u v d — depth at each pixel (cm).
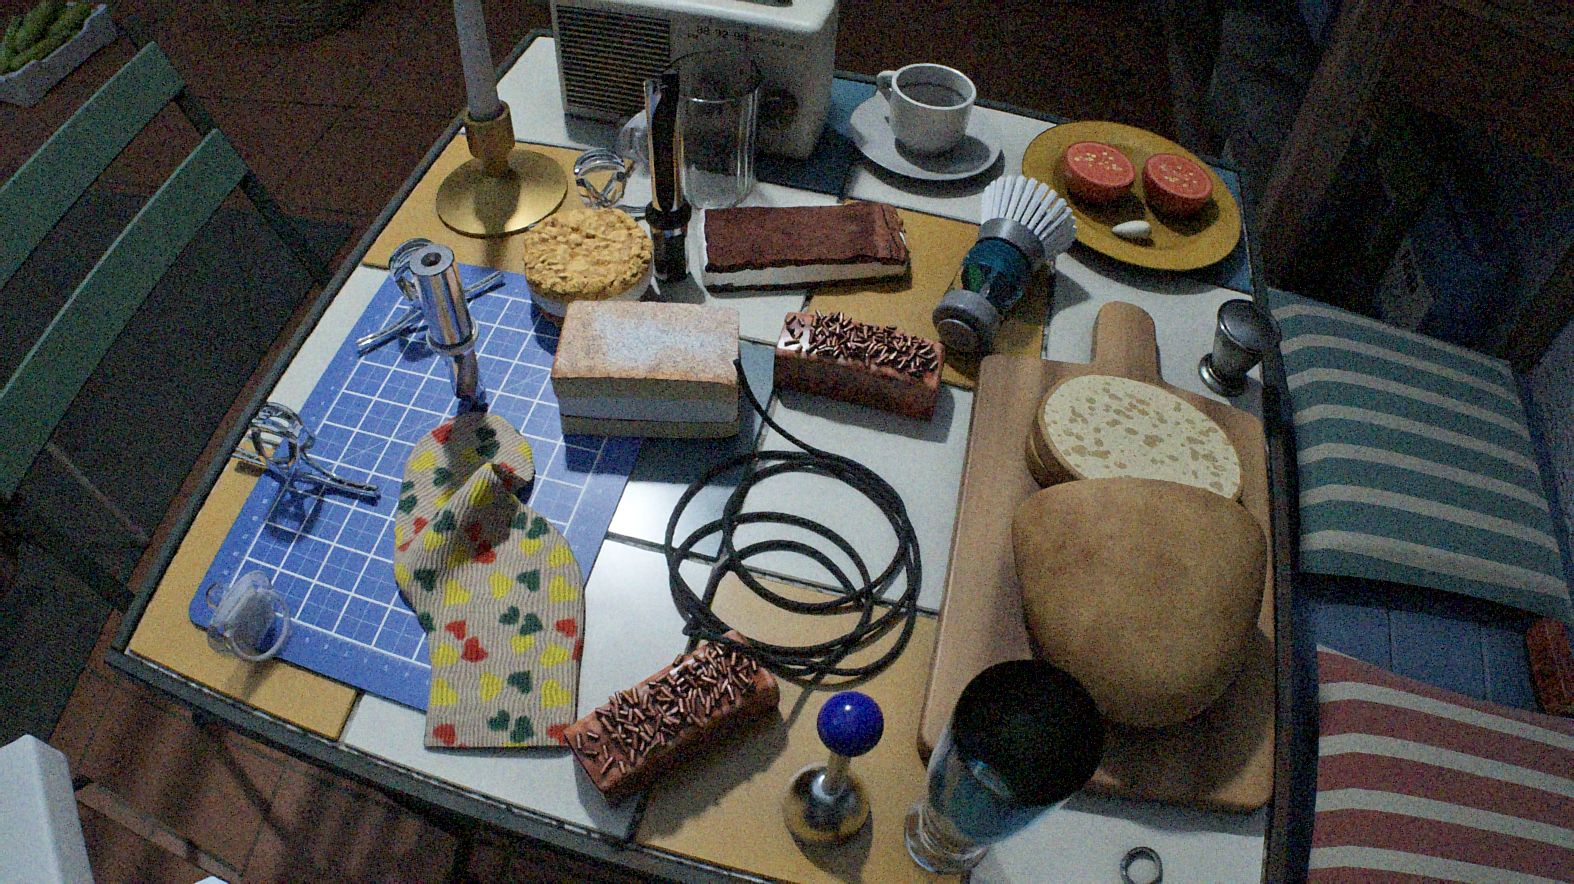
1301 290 132.3
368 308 62.1
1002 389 58.3
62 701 113.6
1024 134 76.7
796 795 43.1
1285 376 99.4
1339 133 94.2
